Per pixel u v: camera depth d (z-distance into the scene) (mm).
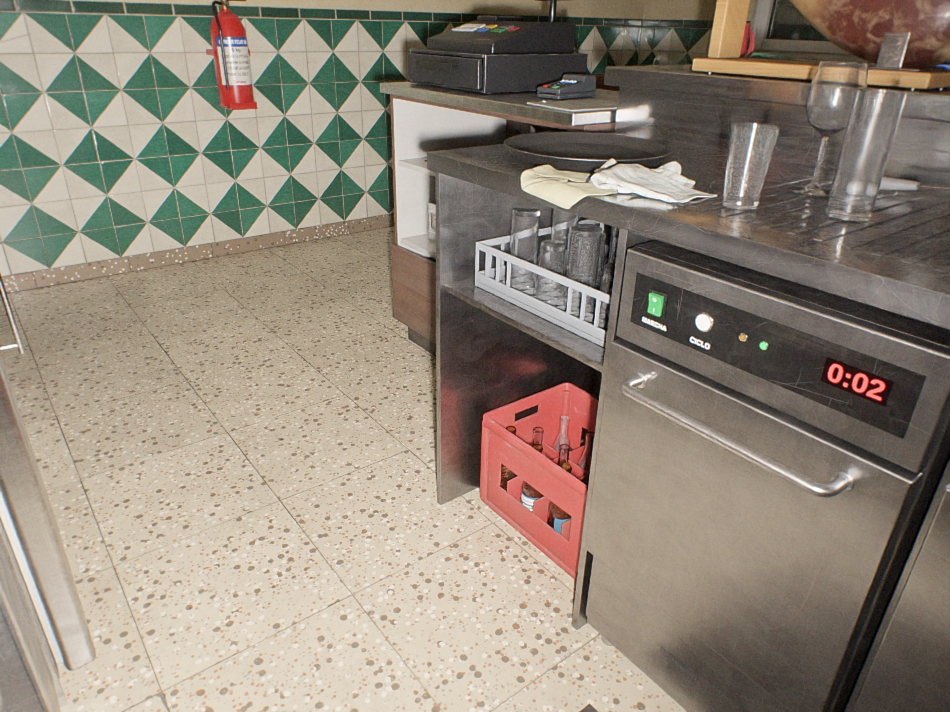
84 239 3096
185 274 3259
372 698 1247
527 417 1754
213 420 2091
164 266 3355
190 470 1859
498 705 1241
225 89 3098
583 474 1695
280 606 1437
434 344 2503
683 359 961
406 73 3775
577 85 1848
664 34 4623
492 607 1447
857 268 742
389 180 3963
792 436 843
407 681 1281
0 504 1059
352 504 1744
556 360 1818
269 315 2835
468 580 1516
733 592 986
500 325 1634
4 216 2876
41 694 613
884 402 749
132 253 3245
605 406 1102
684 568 1054
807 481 791
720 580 1001
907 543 823
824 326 783
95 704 1224
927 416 719
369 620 1409
